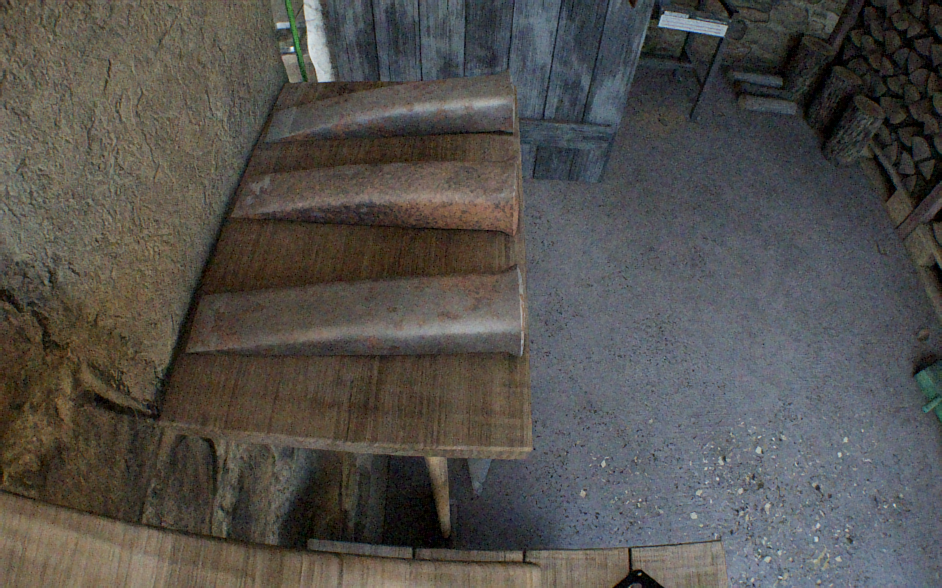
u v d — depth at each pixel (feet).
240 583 0.360
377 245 1.173
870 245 6.149
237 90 1.238
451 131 1.369
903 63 5.997
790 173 6.855
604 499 4.317
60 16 0.581
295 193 1.183
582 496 4.313
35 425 0.646
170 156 0.957
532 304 5.432
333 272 1.128
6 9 0.479
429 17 4.566
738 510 4.237
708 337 5.265
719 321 5.381
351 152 1.347
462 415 0.957
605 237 5.977
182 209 1.026
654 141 7.027
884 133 6.560
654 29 8.017
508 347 0.973
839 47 7.537
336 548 1.724
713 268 5.787
